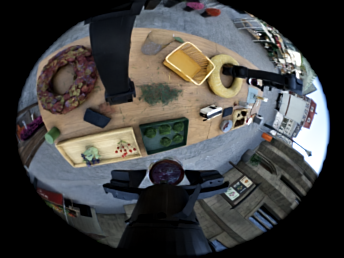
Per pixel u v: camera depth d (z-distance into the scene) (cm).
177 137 50.4
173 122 46.6
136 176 13.2
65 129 25.1
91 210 195.2
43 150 57.1
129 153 45.4
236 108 63.5
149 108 38.4
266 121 433.9
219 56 31.2
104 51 6.4
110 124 34.7
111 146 39.1
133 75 28.7
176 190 7.8
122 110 34.2
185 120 48.2
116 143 39.5
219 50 33.0
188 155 210.9
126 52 8.3
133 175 12.3
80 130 29.3
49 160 68.7
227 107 58.1
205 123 56.8
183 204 5.5
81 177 122.3
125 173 10.9
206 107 49.7
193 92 42.4
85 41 10.0
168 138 49.7
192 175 14.1
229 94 45.6
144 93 31.5
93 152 32.4
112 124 35.1
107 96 17.3
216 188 9.8
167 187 8.1
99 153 37.9
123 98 20.9
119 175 10.8
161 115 42.4
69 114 23.9
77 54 10.2
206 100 47.9
